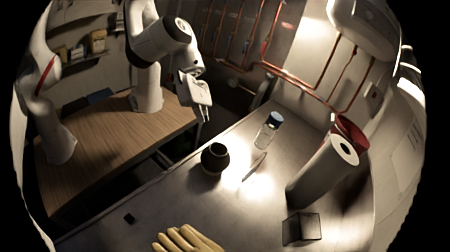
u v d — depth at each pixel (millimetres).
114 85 1276
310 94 764
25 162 436
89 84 1036
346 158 265
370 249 128
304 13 607
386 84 439
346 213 372
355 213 319
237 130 622
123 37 1062
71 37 648
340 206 417
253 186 436
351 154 283
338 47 575
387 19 138
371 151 445
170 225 298
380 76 455
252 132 635
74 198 310
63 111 804
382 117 442
